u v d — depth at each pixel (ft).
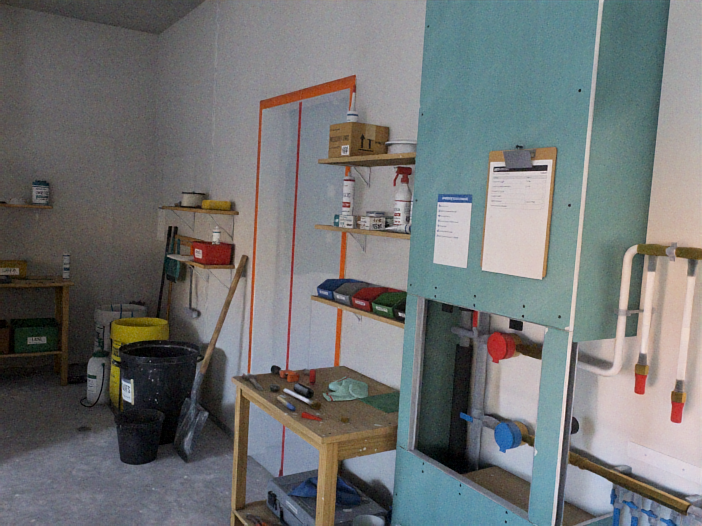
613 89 4.890
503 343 5.910
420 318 6.542
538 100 5.177
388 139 8.489
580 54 4.832
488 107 5.659
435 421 7.032
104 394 14.864
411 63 8.068
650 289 4.847
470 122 5.855
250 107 12.417
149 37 17.837
